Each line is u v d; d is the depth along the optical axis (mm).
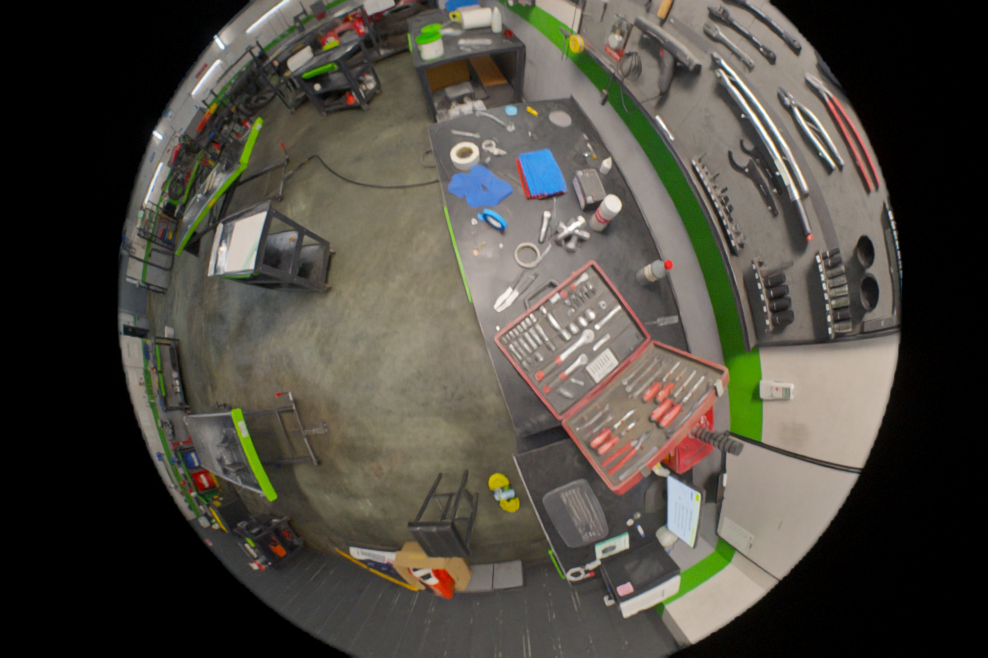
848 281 169
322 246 1737
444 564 1170
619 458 607
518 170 1076
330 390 1717
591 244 1029
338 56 1290
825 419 217
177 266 1872
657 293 1003
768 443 475
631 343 956
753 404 594
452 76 1811
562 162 1086
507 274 1007
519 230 1033
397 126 2083
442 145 1098
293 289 1668
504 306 974
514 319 983
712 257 742
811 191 235
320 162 2037
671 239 959
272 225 1933
